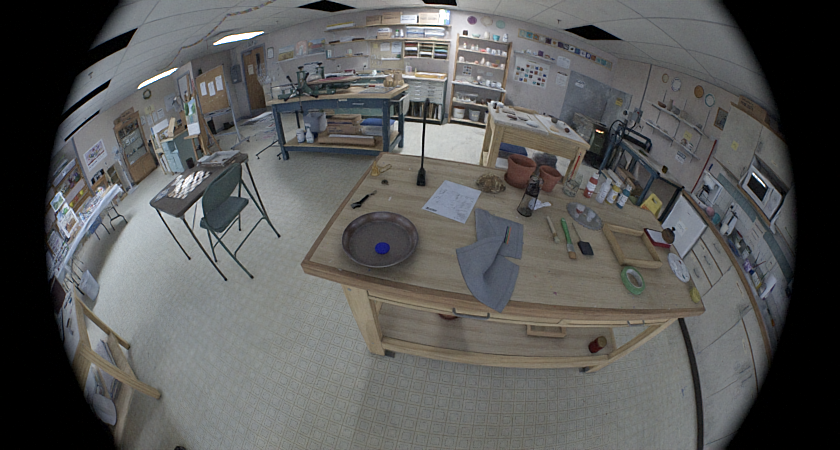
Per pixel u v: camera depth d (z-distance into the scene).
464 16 2.979
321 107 2.253
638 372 0.921
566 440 0.720
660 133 1.925
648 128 2.187
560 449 0.686
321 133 2.929
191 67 2.658
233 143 3.563
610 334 0.972
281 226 1.861
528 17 2.423
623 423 0.682
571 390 0.953
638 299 0.488
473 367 1.122
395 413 0.915
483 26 3.048
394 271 0.561
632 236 0.704
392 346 0.991
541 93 3.663
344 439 0.773
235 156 1.344
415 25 3.231
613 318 0.477
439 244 0.637
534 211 0.779
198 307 1.139
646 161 1.842
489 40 3.047
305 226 1.881
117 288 0.883
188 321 1.030
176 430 0.415
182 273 1.312
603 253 0.635
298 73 1.934
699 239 1.023
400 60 3.777
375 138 2.763
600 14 1.176
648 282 0.533
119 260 1.129
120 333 0.612
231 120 4.729
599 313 0.469
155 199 0.964
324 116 2.903
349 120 2.710
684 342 0.955
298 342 1.145
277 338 1.136
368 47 3.659
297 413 0.830
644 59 1.720
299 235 1.796
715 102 0.728
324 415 0.855
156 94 2.453
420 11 3.032
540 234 0.689
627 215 0.828
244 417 0.714
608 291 0.520
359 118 2.889
